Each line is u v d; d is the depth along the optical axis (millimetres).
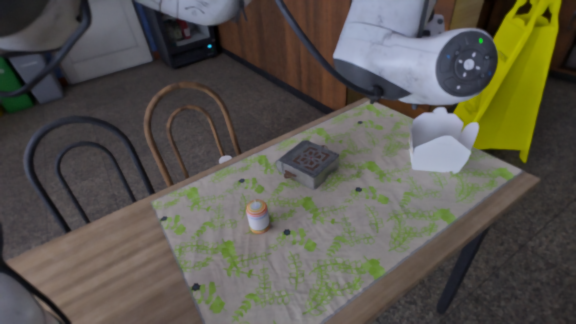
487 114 1728
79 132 2767
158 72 3701
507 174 817
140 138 2578
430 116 873
